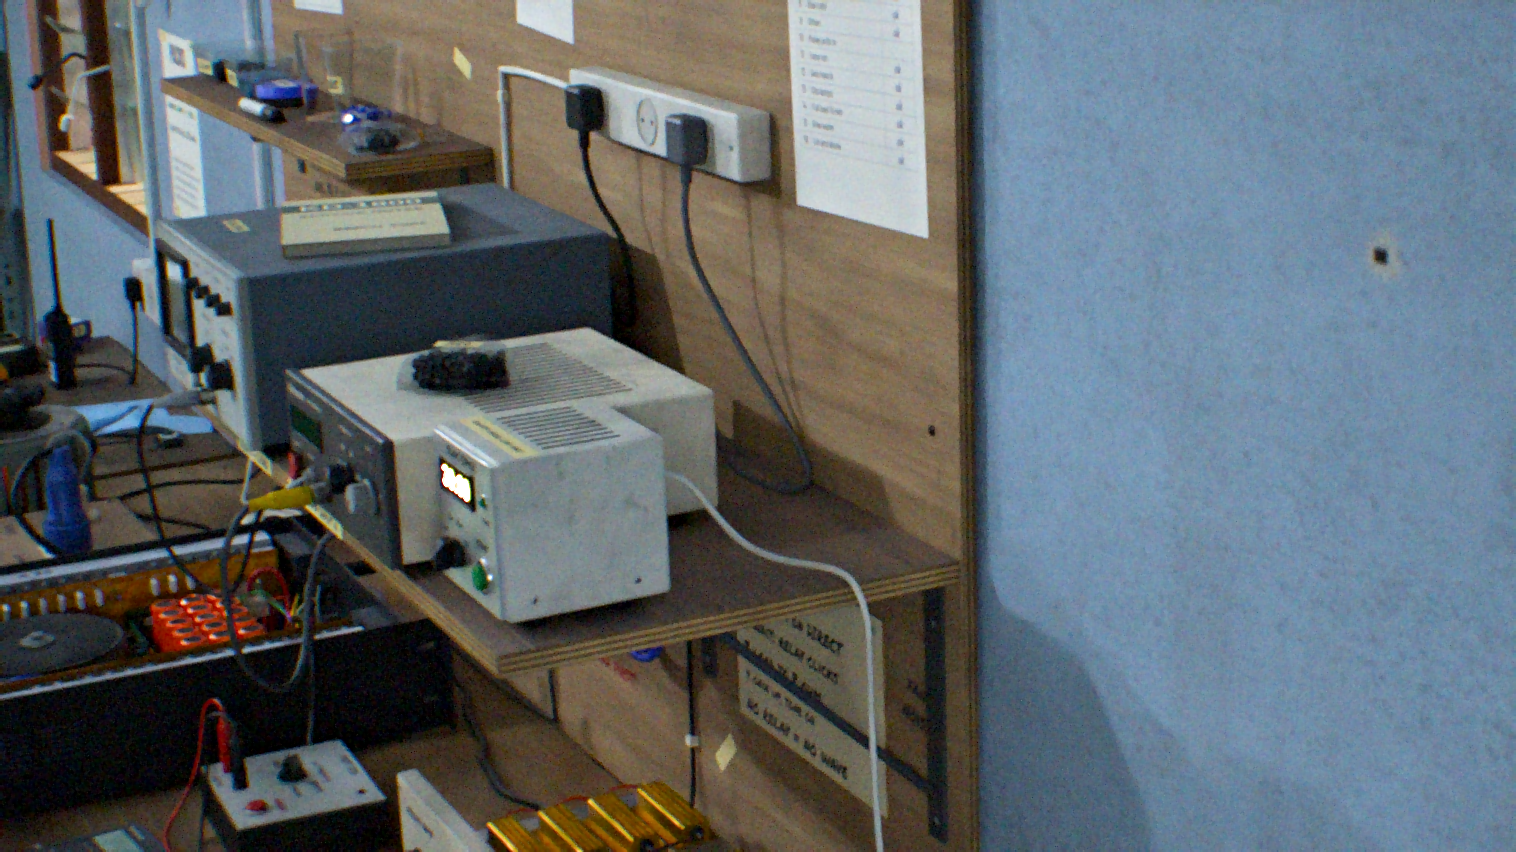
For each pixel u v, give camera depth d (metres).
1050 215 1.807
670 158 2.177
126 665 2.701
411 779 2.309
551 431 1.839
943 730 2.016
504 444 1.806
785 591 1.892
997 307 1.890
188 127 4.047
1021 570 1.916
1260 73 1.569
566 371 2.092
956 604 1.974
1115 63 1.707
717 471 2.196
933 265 1.927
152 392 4.384
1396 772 1.550
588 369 2.097
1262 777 1.677
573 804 2.631
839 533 2.024
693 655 2.453
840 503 2.101
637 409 1.996
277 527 3.147
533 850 2.213
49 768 2.598
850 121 2.009
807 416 2.155
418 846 2.296
